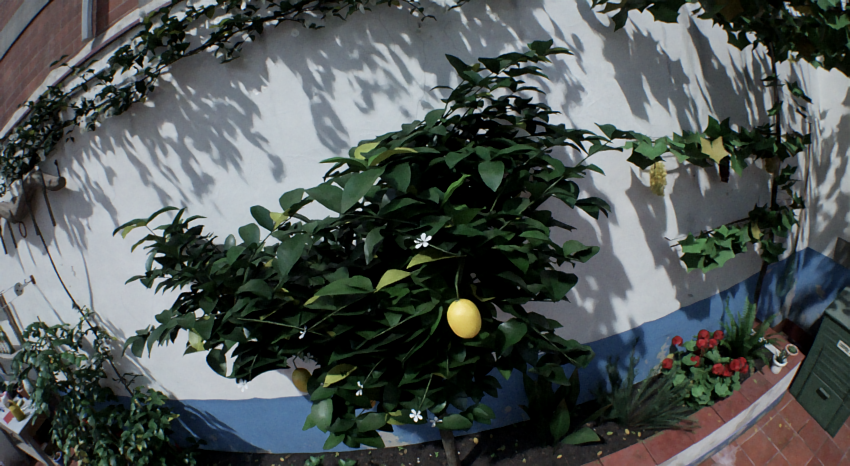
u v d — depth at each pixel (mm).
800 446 815
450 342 652
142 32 758
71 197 969
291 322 557
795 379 1171
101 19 760
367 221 827
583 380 1502
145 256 1104
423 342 583
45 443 1241
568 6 905
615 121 1059
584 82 1005
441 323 605
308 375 780
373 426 662
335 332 584
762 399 1081
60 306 1146
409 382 619
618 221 1202
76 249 1054
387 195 726
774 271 1444
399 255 746
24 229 968
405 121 1025
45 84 777
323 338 590
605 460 1154
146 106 904
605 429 1364
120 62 718
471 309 523
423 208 616
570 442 1109
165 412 1310
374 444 705
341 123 1011
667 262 1297
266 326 648
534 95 1016
